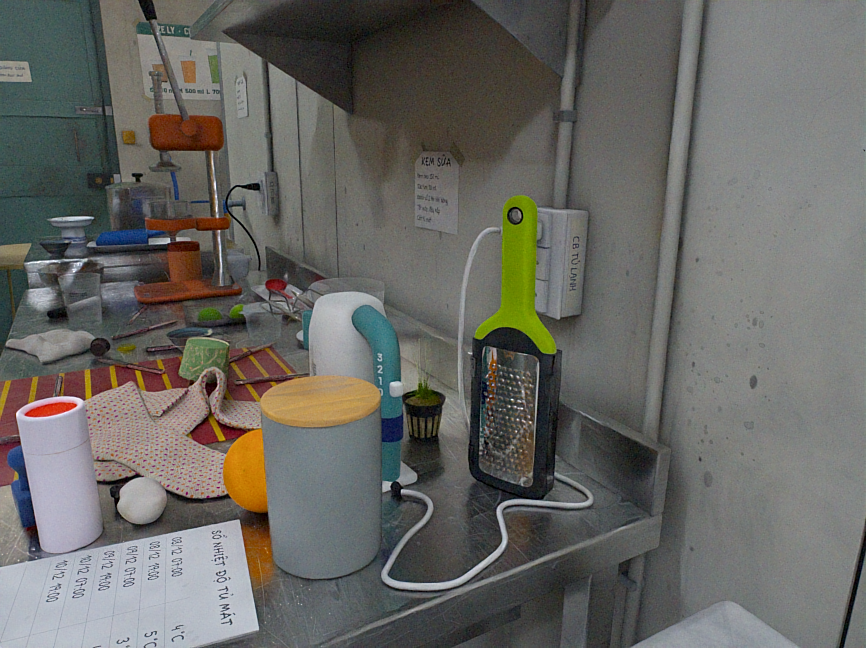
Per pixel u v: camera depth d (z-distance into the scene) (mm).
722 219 535
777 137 485
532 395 592
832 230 457
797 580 515
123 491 570
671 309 595
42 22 3234
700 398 578
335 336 634
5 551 538
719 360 555
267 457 497
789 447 507
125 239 1728
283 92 1586
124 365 982
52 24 3257
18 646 433
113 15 3347
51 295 1468
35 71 3269
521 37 626
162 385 916
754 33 491
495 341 602
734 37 506
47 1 3224
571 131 678
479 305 894
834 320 464
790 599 523
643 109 595
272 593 490
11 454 559
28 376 949
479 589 504
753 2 488
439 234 970
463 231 907
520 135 764
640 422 648
